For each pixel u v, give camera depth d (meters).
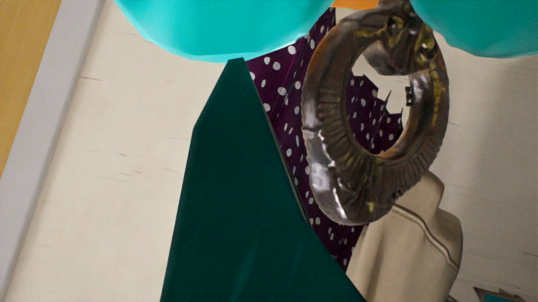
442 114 0.345
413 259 1.356
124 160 2.029
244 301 0.097
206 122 0.129
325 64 0.322
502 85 1.868
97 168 2.040
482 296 1.637
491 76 1.876
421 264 1.366
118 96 2.060
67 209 2.039
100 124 2.058
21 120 2.086
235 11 0.157
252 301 0.097
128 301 1.968
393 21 0.332
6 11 2.258
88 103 2.074
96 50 2.093
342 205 0.326
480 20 0.131
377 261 1.329
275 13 0.153
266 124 0.125
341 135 0.324
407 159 0.338
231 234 0.107
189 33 0.160
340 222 0.330
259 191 0.113
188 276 0.103
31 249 2.041
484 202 1.834
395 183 0.336
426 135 0.342
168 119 2.022
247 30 0.155
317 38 1.528
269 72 1.474
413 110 0.345
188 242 0.108
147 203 1.998
